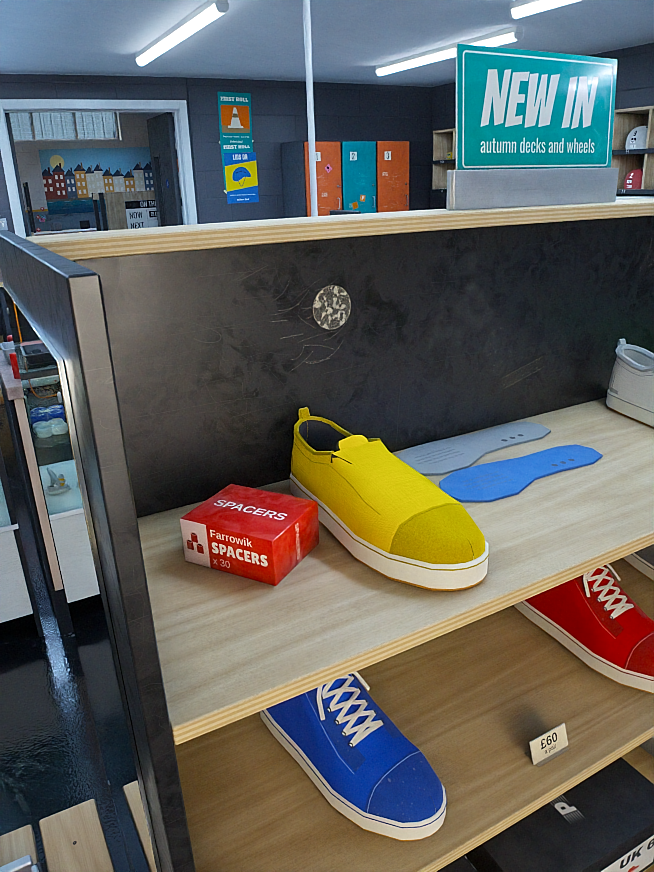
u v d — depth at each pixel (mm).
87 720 1940
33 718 1951
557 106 909
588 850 902
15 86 4780
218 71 5147
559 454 897
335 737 754
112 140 13450
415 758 753
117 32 3693
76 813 1148
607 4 3408
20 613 2257
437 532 617
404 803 711
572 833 927
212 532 649
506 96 863
